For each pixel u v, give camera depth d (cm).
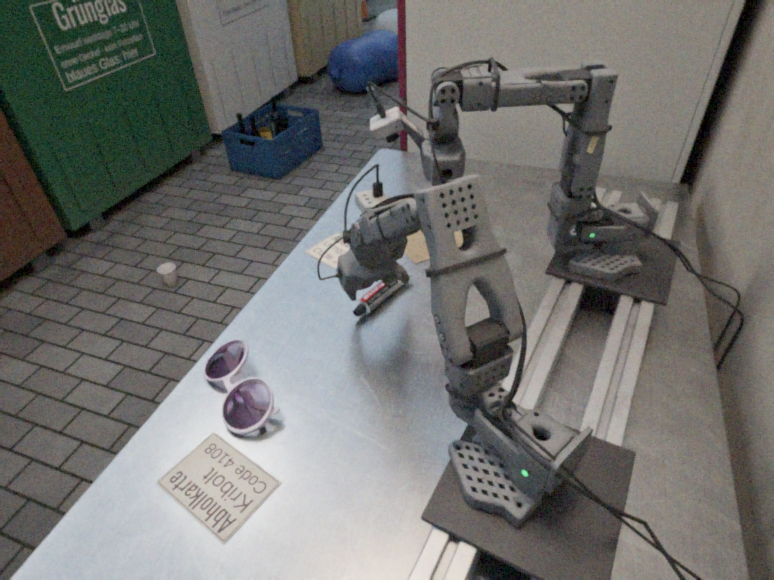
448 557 41.6
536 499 41.7
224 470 52.3
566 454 37.6
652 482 49.3
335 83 398.3
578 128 56.9
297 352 64.8
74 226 243.1
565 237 66.5
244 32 331.2
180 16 286.4
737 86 85.9
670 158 98.0
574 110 58.5
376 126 58.5
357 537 46.5
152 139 276.3
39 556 46.6
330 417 56.9
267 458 53.2
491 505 42.3
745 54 85.1
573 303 63.5
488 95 53.1
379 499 49.2
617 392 52.8
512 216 87.2
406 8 98.4
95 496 50.9
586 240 66.1
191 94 295.2
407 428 55.3
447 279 38.9
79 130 235.6
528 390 53.4
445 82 52.8
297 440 54.8
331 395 59.2
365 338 66.2
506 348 43.8
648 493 48.5
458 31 97.6
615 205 66.0
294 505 49.2
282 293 74.1
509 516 41.8
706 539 45.0
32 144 216.9
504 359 42.6
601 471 45.4
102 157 249.7
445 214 38.7
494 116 105.1
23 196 216.4
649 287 64.3
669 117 93.8
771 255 59.0
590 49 91.7
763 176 66.3
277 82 377.2
